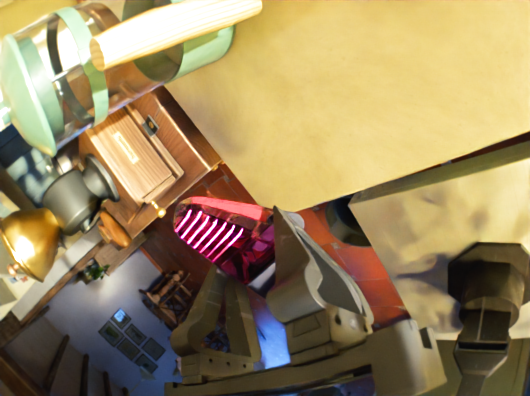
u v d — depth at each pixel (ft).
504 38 0.345
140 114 1.359
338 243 5.886
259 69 0.782
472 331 1.109
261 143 0.978
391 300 5.991
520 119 0.418
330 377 0.276
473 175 1.087
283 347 13.848
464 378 0.963
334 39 0.596
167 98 1.239
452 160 3.306
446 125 0.559
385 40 0.525
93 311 15.682
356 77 0.630
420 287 1.750
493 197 1.066
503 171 0.964
